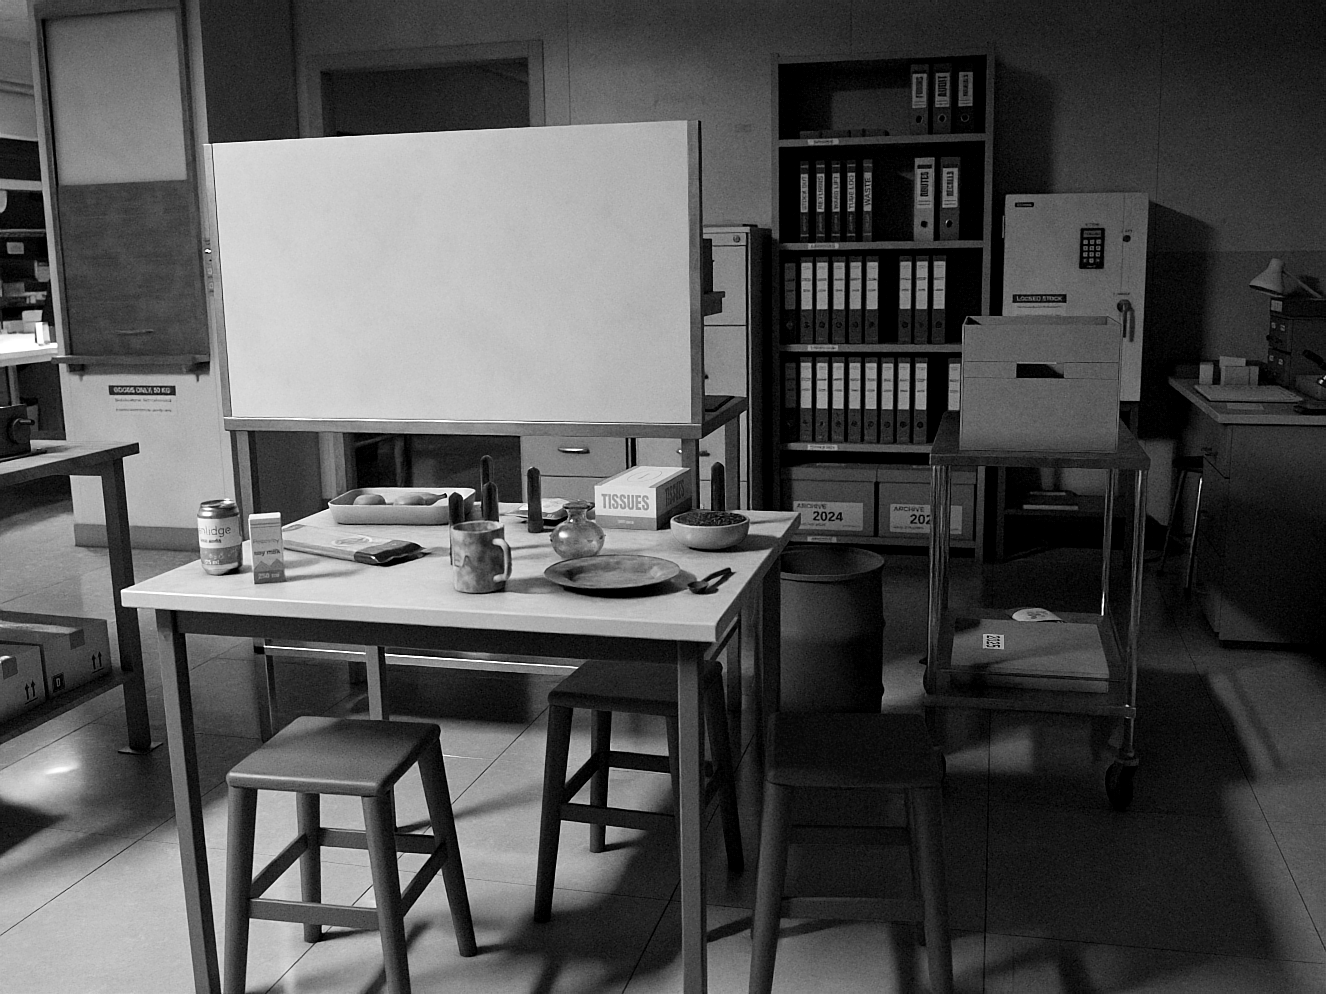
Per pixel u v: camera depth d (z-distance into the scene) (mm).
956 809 2881
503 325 2957
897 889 2523
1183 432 5153
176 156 5270
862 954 2290
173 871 2639
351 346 3060
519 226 2904
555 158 2854
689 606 1841
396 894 1993
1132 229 4747
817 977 2219
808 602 2990
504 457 8059
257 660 3309
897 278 5356
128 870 2643
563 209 2872
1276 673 3743
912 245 4973
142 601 1977
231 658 4068
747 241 4884
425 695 3699
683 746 1837
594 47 5507
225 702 3661
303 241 3040
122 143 5320
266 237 3061
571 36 5522
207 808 2947
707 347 4979
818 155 5341
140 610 4647
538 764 3184
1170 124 5011
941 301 5045
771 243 5333
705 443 5052
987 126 4824
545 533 2341
